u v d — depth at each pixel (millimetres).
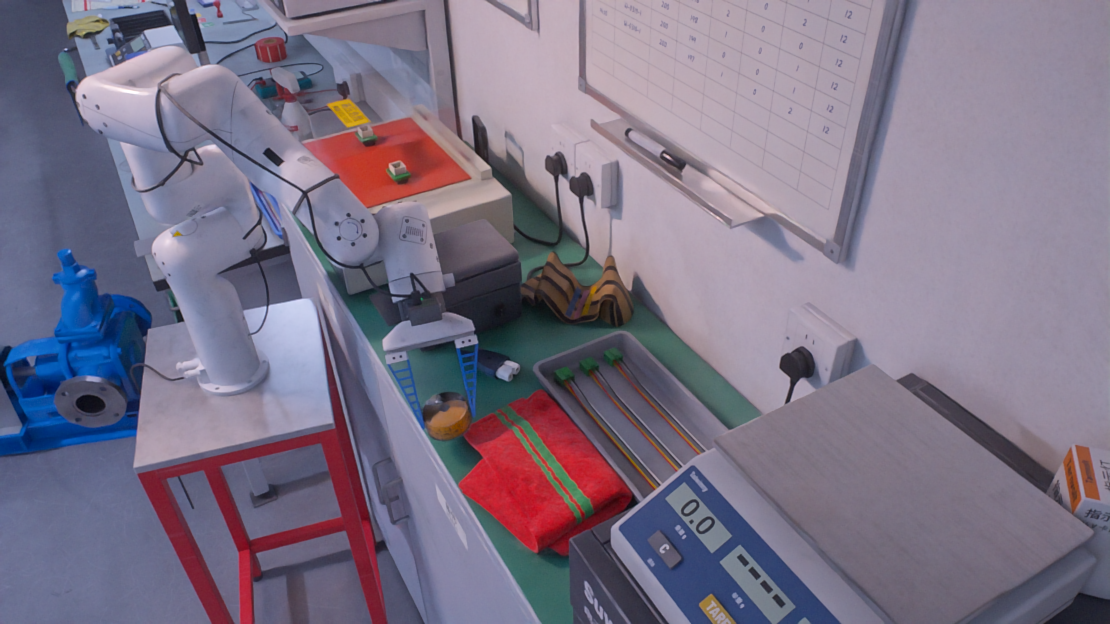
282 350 1583
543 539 1037
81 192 3722
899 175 881
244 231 1377
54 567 2178
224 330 1426
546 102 1549
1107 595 708
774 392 1210
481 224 1408
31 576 2158
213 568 2167
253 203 1368
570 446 1151
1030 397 828
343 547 2211
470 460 1181
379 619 1804
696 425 1222
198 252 1332
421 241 1148
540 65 1521
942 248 863
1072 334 766
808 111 954
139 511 2317
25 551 2219
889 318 961
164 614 2065
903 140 862
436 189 1538
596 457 1132
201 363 1486
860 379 782
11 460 2474
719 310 1266
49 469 2444
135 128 1067
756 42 992
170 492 1438
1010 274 802
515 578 1029
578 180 1408
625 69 1261
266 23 3058
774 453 712
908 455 707
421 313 1083
